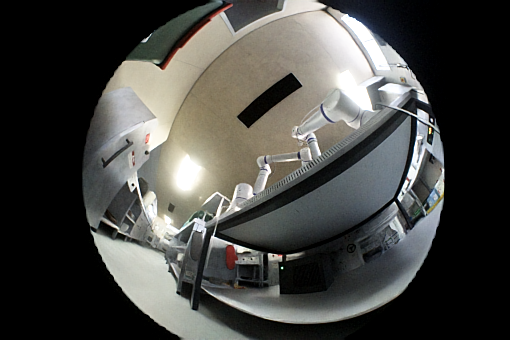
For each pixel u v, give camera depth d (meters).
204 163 2.196
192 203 3.234
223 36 0.461
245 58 0.948
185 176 2.371
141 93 0.346
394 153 0.298
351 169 0.389
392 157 0.317
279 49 0.829
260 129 1.762
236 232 0.799
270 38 0.675
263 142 1.918
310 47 0.717
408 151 0.252
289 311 0.161
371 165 0.368
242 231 0.777
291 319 0.102
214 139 1.855
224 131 1.767
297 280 0.468
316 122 0.646
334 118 0.481
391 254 0.213
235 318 0.237
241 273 2.019
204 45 0.459
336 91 0.349
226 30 0.363
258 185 1.132
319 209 0.579
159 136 1.354
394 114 0.165
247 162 2.192
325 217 0.655
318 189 0.467
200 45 0.420
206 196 2.928
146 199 1.612
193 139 1.820
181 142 1.833
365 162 0.360
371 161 0.353
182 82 0.848
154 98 0.605
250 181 2.519
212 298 0.522
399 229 1.046
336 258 1.038
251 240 0.928
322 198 0.512
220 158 2.125
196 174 2.397
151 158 2.012
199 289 0.356
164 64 0.141
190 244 0.763
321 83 1.157
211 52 0.674
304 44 0.695
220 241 1.053
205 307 0.285
